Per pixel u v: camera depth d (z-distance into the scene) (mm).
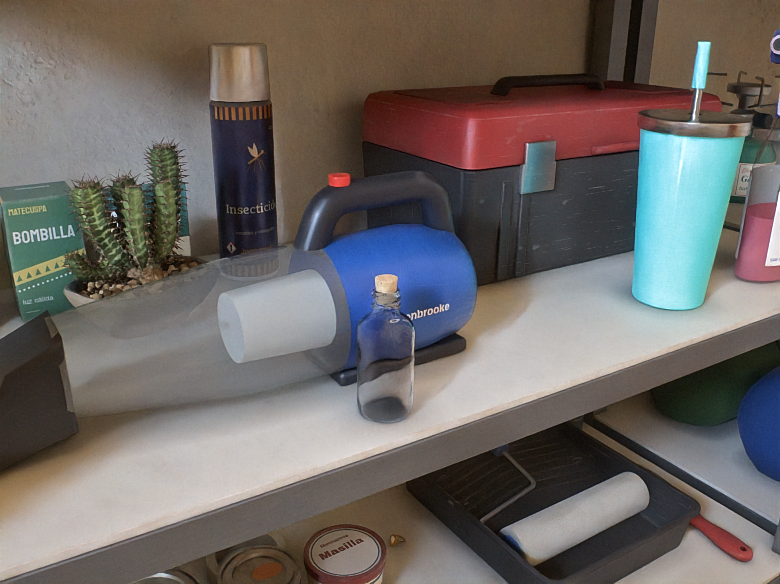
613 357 616
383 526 1025
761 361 1231
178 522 422
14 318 677
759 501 1081
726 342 684
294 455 477
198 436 496
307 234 535
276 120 874
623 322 686
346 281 527
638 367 618
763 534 1012
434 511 1040
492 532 917
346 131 929
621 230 860
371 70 921
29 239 649
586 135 776
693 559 965
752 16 1294
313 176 924
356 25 891
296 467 464
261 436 497
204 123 829
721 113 694
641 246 714
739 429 1169
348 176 539
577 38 1088
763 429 1119
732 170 663
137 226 600
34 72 720
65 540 396
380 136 825
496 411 541
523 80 827
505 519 995
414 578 931
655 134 665
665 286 705
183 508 424
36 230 649
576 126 765
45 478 448
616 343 642
